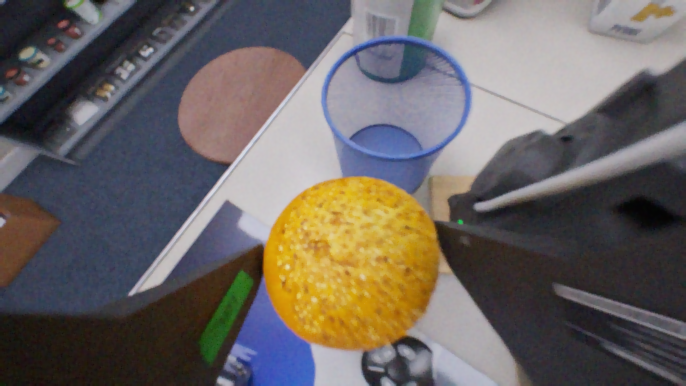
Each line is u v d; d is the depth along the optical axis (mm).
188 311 59
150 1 1524
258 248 96
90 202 1303
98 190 1323
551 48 248
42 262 1218
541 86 235
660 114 60
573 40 249
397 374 159
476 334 175
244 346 183
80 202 1308
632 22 230
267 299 192
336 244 78
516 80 239
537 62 244
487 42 256
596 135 67
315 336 78
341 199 85
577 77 235
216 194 225
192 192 1275
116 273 1172
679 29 244
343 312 73
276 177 226
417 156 115
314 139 235
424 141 208
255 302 192
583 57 242
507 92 236
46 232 1237
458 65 129
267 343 182
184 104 527
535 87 235
